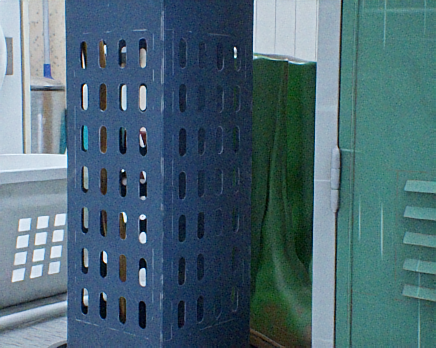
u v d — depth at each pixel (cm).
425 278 62.5
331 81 66.8
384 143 64.0
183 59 99.5
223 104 89.3
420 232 62.5
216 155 88.9
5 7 266.2
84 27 88.7
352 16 65.2
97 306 90.0
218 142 96.7
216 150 97.0
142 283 132.3
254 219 100.1
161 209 83.0
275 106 99.5
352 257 66.5
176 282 85.1
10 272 123.5
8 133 269.6
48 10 338.8
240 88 91.4
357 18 64.9
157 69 82.2
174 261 84.7
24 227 148.9
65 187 127.6
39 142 288.1
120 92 97.4
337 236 67.3
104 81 87.2
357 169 65.7
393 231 64.0
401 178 63.3
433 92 61.2
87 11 88.2
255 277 100.3
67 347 93.6
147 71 83.1
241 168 92.5
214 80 87.9
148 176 83.9
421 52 61.6
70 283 92.7
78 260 91.6
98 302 89.9
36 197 123.6
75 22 89.5
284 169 101.1
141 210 84.9
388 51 63.4
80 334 92.1
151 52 82.6
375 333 65.6
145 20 82.8
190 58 84.7
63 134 296.6
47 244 127.7
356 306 66.6
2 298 123.6
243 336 94.7
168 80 82.3
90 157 89.4
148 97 83.2
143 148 100.9
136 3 83.5
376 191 64.7
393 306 64.4
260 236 100.0
